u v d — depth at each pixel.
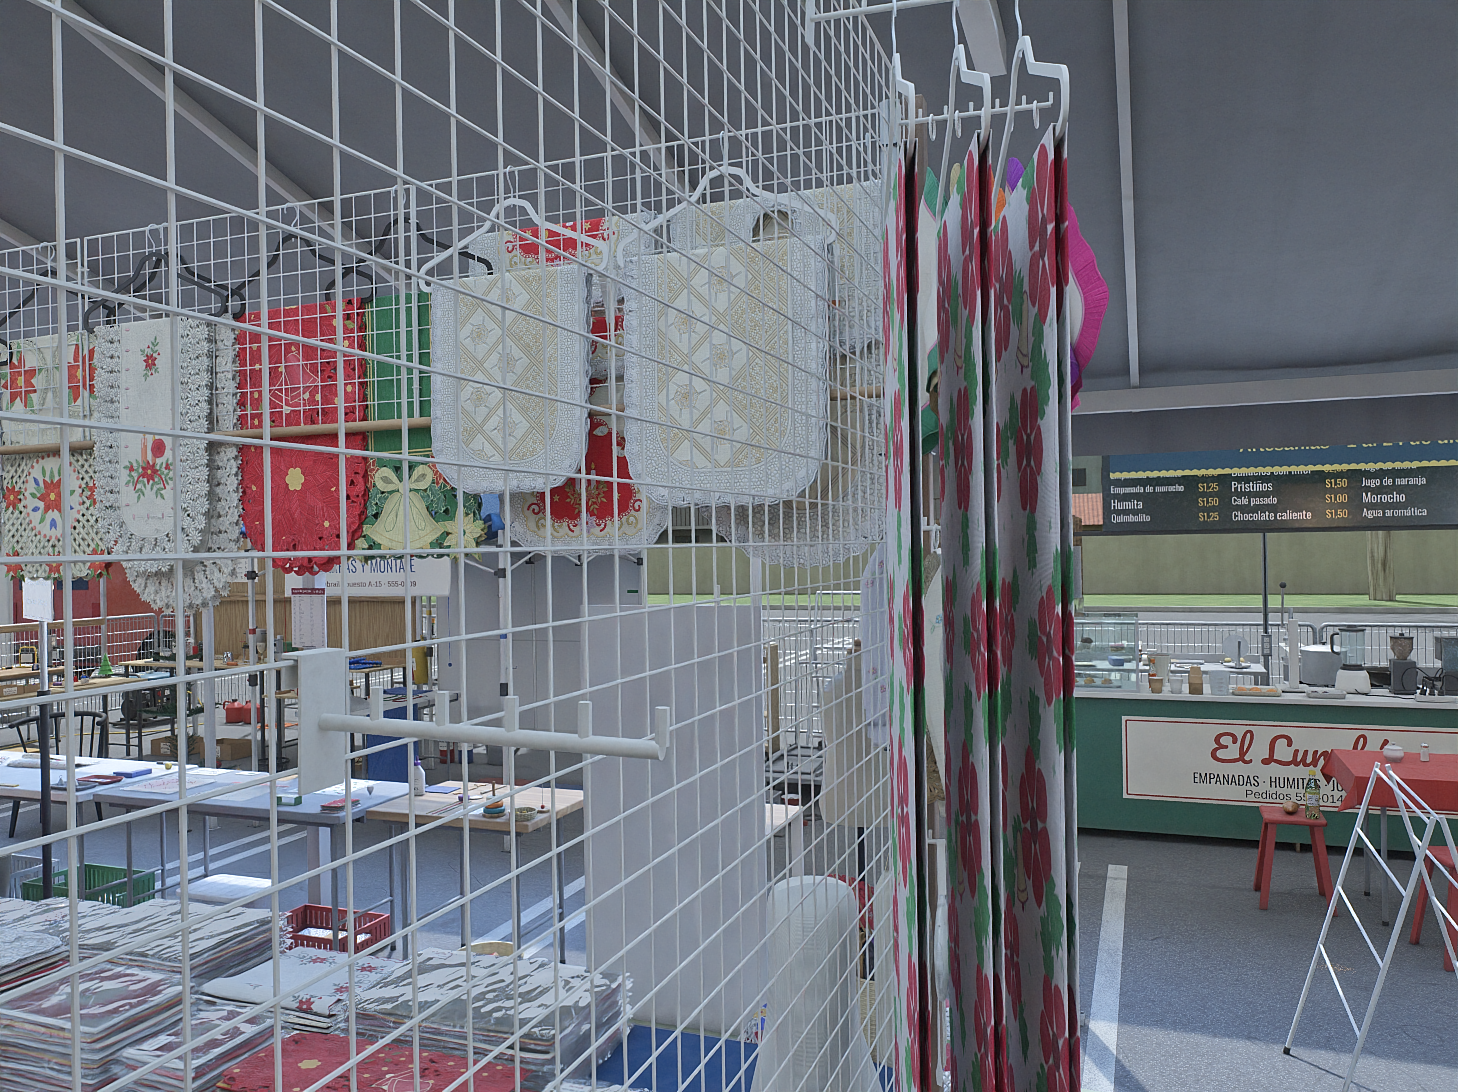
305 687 0.508
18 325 4.614
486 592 9.155
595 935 4.381
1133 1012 4.309
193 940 2.698
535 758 9.697
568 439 2.154
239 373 2.528
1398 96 2.599
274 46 2.790
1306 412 4.161
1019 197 1.207
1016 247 1.230
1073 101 2.745
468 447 2.239
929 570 1.739
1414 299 3.459
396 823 4.698
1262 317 3.645
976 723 1.137
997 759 1.077
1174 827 6.650
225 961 2.712
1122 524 6.961
